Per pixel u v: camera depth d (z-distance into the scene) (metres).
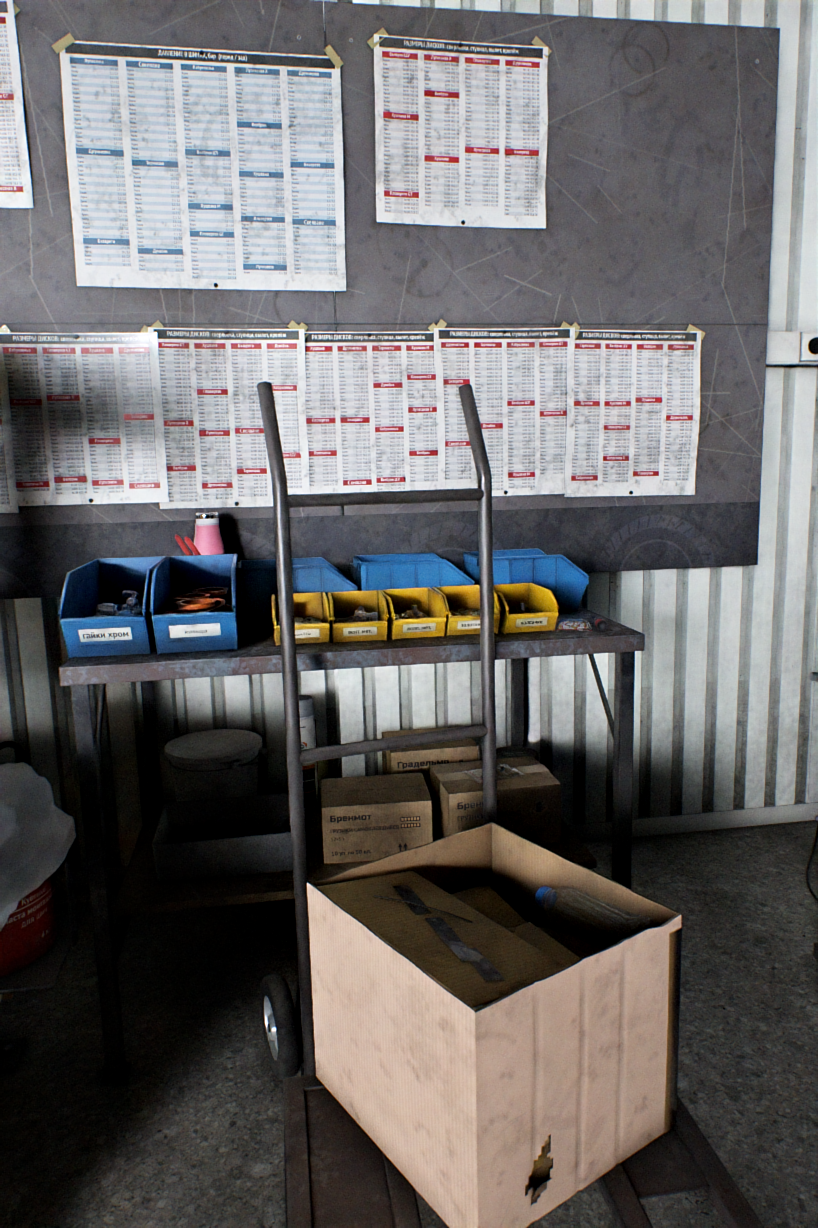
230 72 1.991
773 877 2.300
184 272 2.044
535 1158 1.022
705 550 2.376
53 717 2.245
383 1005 1.097
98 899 1.535
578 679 2.478
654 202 2.200
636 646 1.610
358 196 2.083
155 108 1.976
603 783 2.527
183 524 2.141
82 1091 1.564
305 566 1.753
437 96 2.071
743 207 2.239
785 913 2.116
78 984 1.894
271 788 2.367
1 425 2.031
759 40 2.177
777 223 2.340
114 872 2.332
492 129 2.102
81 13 1.927
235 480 2.142
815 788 2.644
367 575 1.784
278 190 2.045
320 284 2.095
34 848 1.218
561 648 1.587
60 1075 1.607
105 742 2.290
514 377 2.213
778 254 2.355
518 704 2.386
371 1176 1.113
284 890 1.789
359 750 1.472
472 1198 0.983
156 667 1.474
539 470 2.262
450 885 1.399
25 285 1.998
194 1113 1.503
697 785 2.578
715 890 2.238
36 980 1.198
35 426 2.043
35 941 1.242
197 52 1.974
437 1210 1.051
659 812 2.572
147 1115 1.501
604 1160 1.100
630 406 2.269
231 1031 1.721
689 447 2.311
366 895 1.216
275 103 2.015
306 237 2.074
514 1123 0.990
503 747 2.320
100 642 1.505
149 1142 1.440
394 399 2.167
